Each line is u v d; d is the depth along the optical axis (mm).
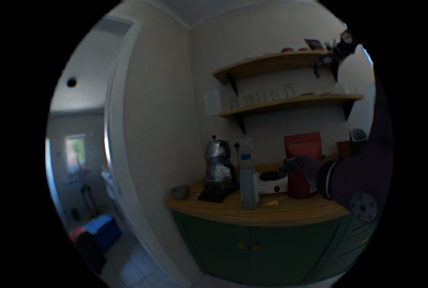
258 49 628
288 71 575
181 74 773
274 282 315
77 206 942
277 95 647
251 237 344
